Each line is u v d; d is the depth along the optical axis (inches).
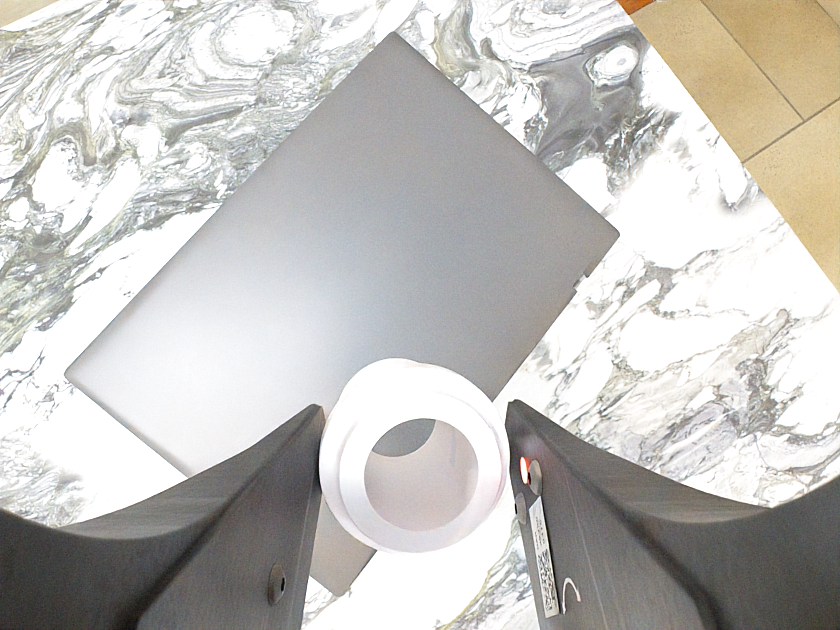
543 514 4.26
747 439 16.40
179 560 2.50
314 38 18.54
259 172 14.97
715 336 17.01
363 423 4.81
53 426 15.61
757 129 51.27
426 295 15.41
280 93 18.06
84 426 15.65
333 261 15.06
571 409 16.36
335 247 15.11
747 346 16.99
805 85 52.52
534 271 16.02
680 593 2.23
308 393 14.60
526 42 18.86
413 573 15.24
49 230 16.78
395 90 15.86
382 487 5.71
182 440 13.95
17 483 15.24
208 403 14.15
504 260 15.90
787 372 16.88
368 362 14.95
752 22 53.74
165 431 13.90
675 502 2.88
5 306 16.24
